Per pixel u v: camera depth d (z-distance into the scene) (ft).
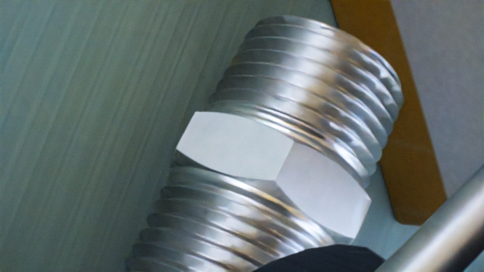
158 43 0.419
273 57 0.391
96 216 0.403
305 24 0.395
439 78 0.428
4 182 0.382
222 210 0.367
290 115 0.377
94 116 0.403
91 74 0.403
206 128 0.381
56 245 0.394
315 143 0.374
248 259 0.361
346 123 0.384
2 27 0.382
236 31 0.440
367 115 0.388
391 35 0.442
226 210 0.368
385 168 0.478
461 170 0.438
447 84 0.426
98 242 0.404
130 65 0.412
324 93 0.383
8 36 0.384
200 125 0.382
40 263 0.390
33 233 0.388
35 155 0.389
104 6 0.406
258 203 0.366
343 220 0.377
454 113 0.429
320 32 0.391
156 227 0.387
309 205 0.369
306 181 0.368
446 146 0.440
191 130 0.382
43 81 0.392
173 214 0.373
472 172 0.433
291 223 0.368
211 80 0.433
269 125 0.374
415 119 0.450
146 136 0.416
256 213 0.365
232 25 0.439
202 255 0.363
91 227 0.402
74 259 0.398
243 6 0.442
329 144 0.377
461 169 0.438
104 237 0.405
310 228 0.371
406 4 0.428
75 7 0.399
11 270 0.383
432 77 0.431
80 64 0.400
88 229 0.401
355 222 0.381
